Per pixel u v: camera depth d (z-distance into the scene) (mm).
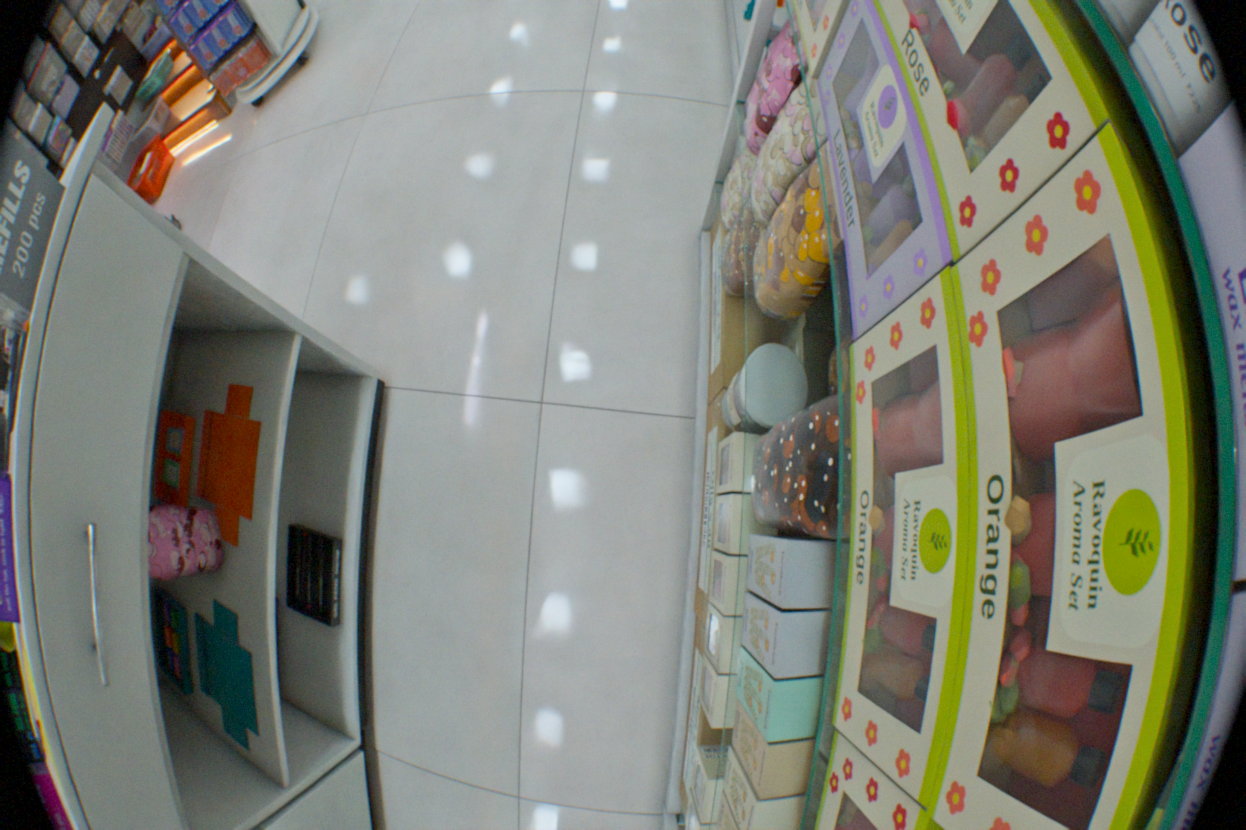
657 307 981
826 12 263
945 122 151
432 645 850
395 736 805
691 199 1032
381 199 1043
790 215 431
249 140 1134
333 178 1065
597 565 886
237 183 1094
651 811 786
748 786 355
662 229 1016
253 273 1016
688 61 1125
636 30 1151
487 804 783
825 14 266
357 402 843
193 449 549
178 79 940
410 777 786
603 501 909
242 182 1092
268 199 1067
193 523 461
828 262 391
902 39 173
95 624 125
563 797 792
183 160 1167
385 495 906
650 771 805
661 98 1093
